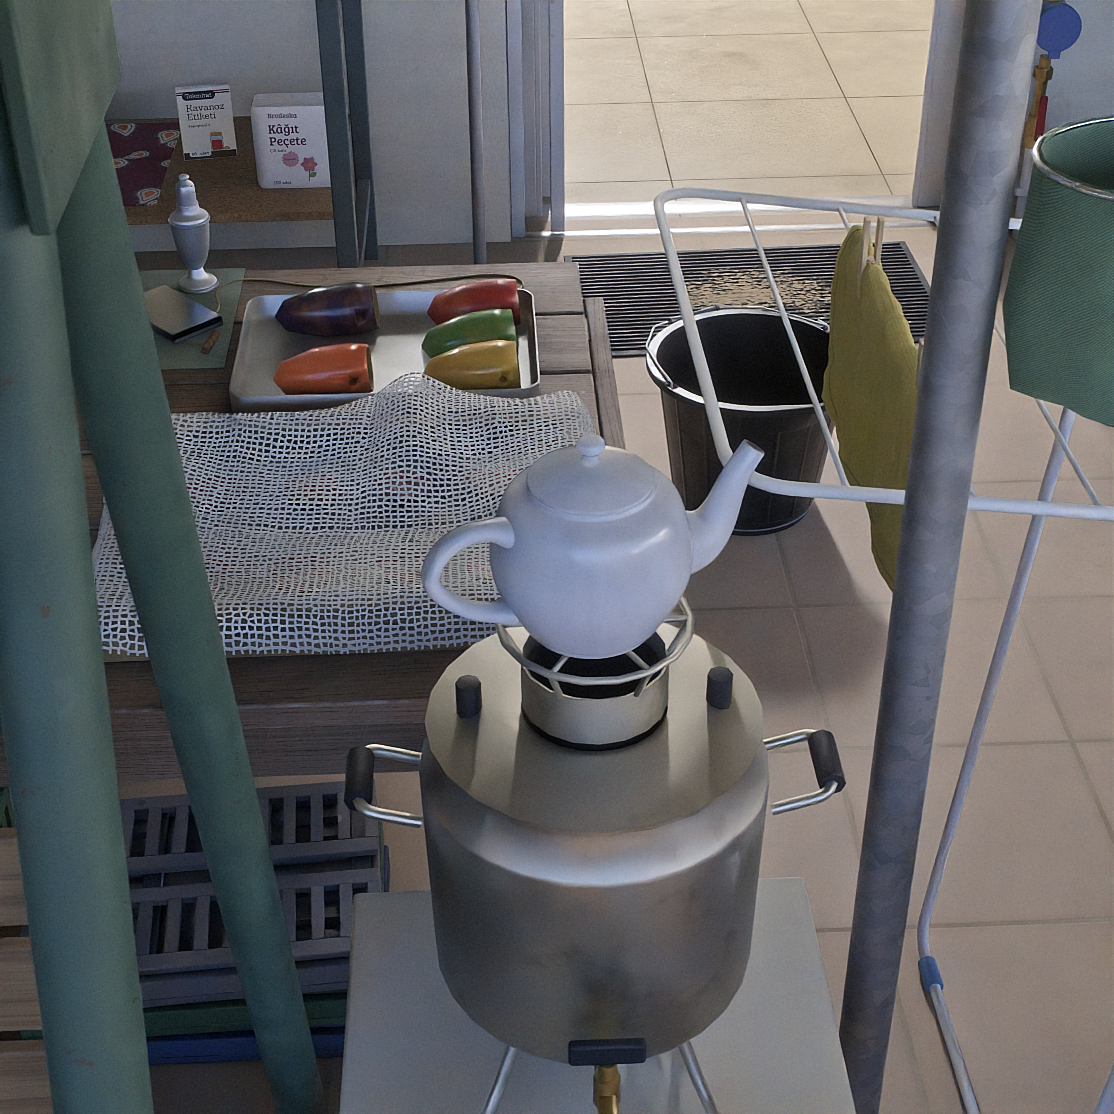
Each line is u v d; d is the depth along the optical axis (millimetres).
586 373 1819
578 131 4315
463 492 1580
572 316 1913
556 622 1018
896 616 1201
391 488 1571
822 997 1339
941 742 2483
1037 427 3170
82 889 638
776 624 2707
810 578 2803
